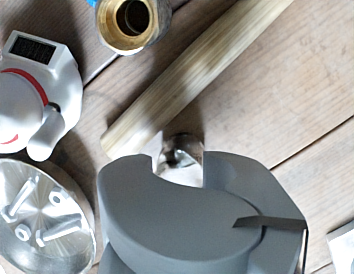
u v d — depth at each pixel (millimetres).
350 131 231
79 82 215
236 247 73
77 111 222
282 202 95
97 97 242
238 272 73
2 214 273
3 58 190
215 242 76
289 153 246
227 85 228
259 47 213
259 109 233
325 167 247
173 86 208
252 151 248
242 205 95
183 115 242
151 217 89
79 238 295
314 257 293
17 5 215
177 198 101
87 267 273
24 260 297
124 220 87
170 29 215
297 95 225
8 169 269
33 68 188
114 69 231
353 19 193
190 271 69
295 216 86
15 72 179
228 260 69
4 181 277
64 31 222
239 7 185
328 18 197
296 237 75
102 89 239
